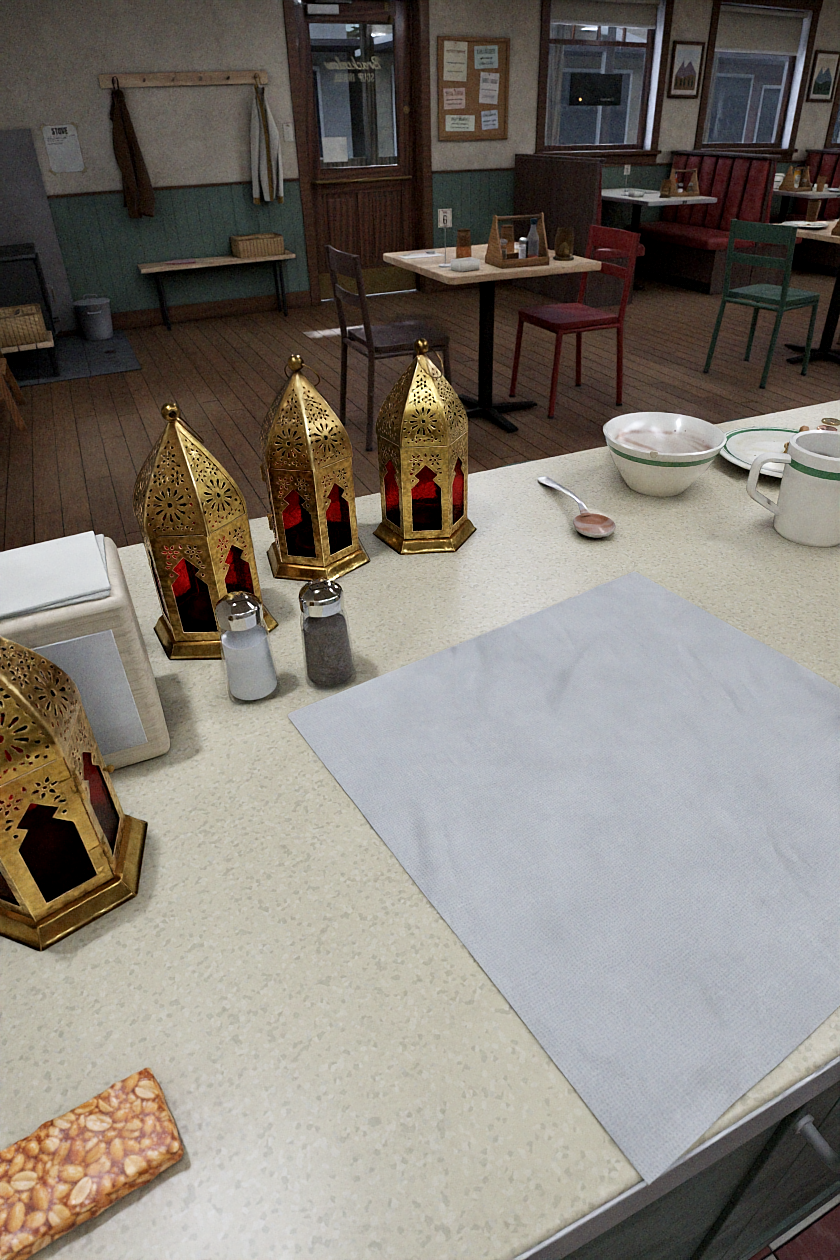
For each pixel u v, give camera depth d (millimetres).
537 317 3639
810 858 441
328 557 715
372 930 410
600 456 964
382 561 748
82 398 4213
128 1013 372
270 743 535
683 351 4794
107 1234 294
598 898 423
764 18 6520
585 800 484
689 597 684
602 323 3624
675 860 443
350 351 4908
